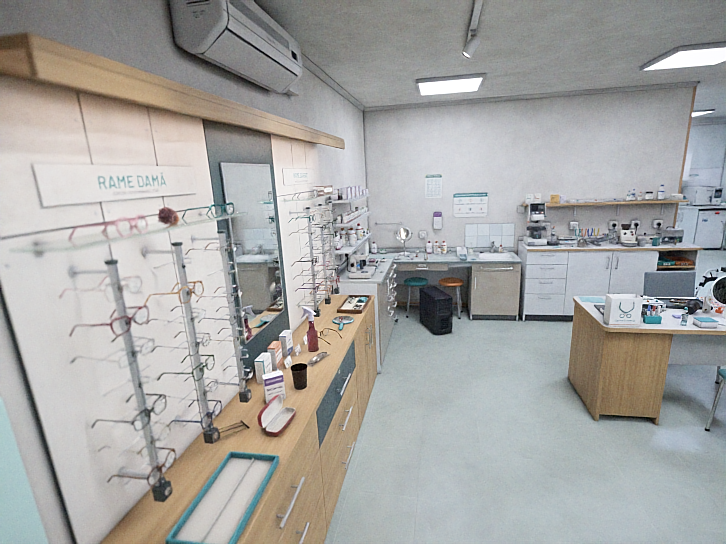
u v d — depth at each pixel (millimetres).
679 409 2876
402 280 5306
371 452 2584
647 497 2133
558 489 2215
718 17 2301
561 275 4426
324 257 2777
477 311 4722
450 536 1961
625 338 2605
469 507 2125
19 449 901
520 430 2731
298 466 1517
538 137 4591
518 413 2921
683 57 3033
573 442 2587
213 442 1388
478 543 1917
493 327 4534
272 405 1623
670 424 2717
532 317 4677
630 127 4392
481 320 4762
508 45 2656
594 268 4341
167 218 1168
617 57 3077
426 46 2599
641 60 3199
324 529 1863
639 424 2733
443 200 4976
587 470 2343
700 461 2369
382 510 2132
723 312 2559
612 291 4368
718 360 2754
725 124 7741
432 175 4922
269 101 2218
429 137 4814
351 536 1987
